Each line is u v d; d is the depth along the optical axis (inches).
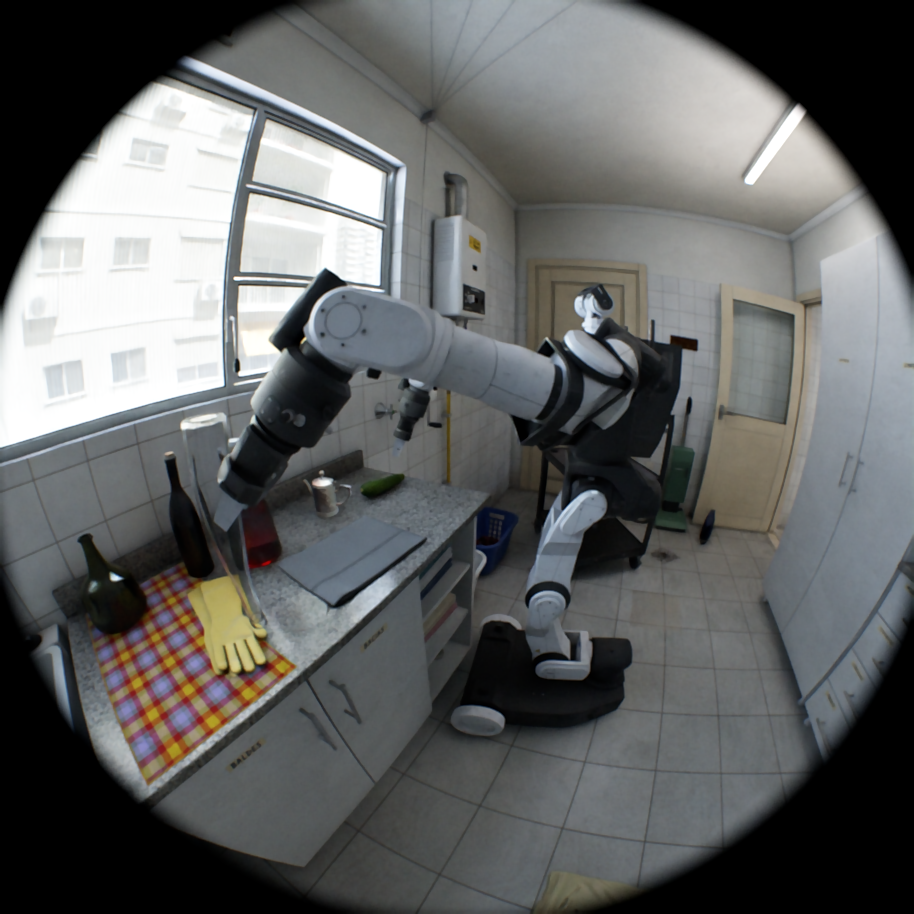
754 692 33.18
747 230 66.45
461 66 30.20
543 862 16.86
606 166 61.72
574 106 38.98
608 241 92.31
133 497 20.68
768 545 77.35
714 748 26.46
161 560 22.88
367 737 24.93
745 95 19.52
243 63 14.28
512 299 109.56
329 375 11.80
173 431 24.76
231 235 26.81
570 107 39.60
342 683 19.71
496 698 39.07
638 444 29.53
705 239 75.99
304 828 14.60
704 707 34.86
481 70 31.21
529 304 110.75
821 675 22.99
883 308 19.21
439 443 77.25
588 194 82.26
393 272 54.85
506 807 25.64
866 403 26.04
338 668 21.25
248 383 34.98
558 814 23.55
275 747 14.29
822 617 28.80
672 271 85.79
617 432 29.15
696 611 59.27
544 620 37.31
